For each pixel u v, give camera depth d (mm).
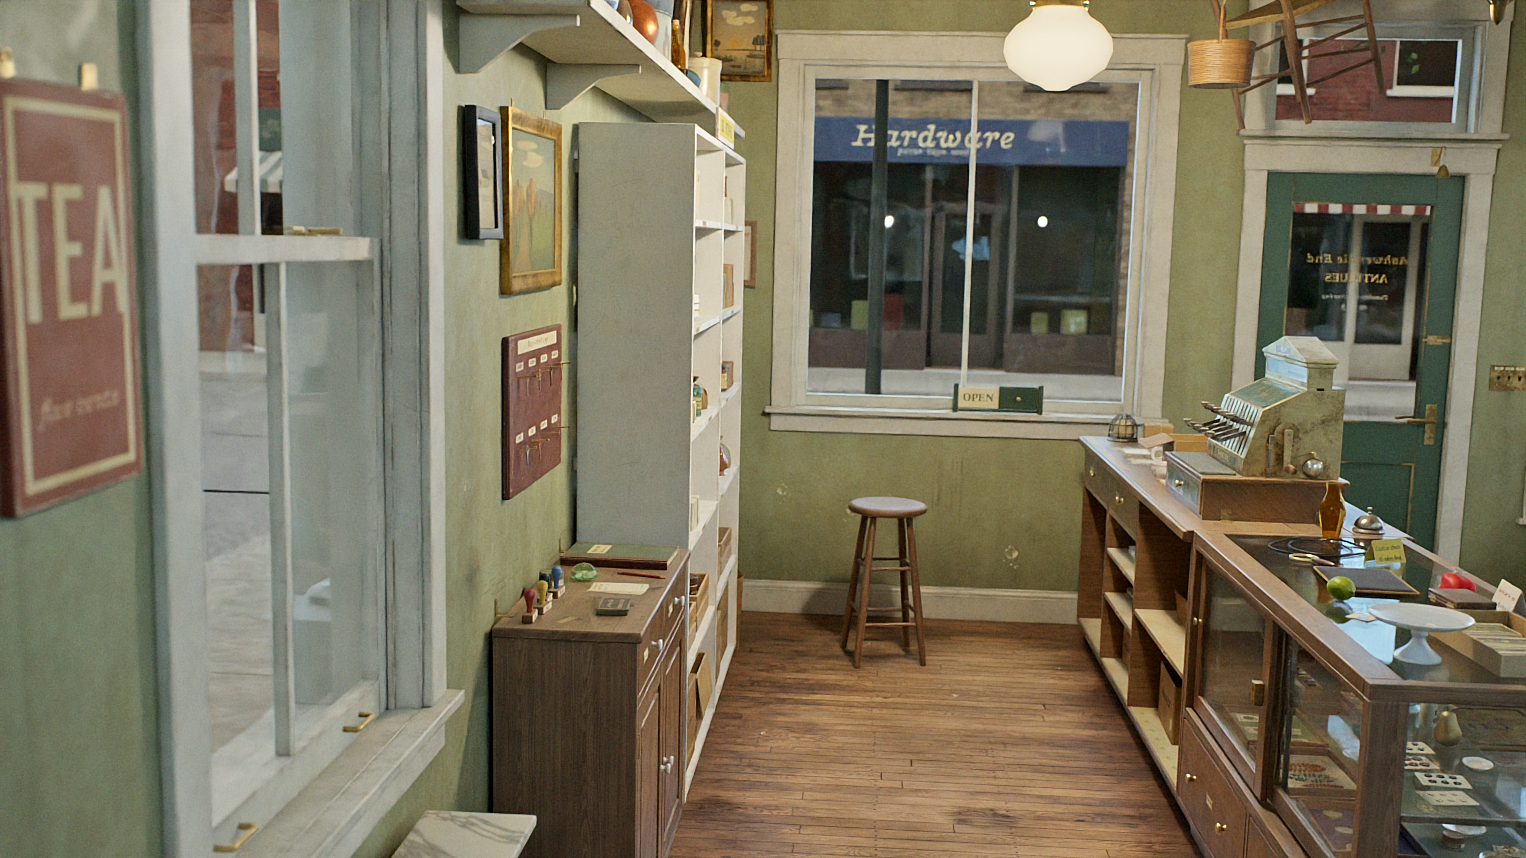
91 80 1526
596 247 4065
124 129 1567
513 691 3256
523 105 3444
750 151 6553
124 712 1643
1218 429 4629
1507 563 6537
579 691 3245
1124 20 6357
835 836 4245
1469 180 6321
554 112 3785
